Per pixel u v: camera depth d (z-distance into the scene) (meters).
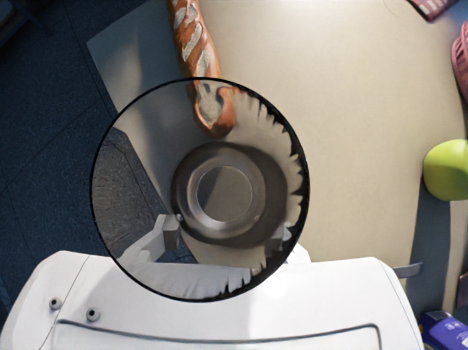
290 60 0.224
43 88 1.081
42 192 1.011
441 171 0.167
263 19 0.231
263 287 0.095
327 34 0.226
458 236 0.193
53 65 1.095
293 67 0.223
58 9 1.157
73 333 0.069
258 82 0.223
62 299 0.078
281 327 0.079
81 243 0.972
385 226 0.202
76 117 1.042
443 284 0.189
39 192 1.013
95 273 0.093
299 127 0.216
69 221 0.986
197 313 0.083
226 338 0.075
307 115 0.217
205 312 0.084
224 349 0.073
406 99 0.214
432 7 0.217
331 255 0.202
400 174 0.206
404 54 0.219
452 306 0.184
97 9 1.122
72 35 1.111
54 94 1.069
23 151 1.046
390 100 0.214
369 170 0.208
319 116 0.216
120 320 0.076
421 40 0.221
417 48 0.220
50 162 1.025
